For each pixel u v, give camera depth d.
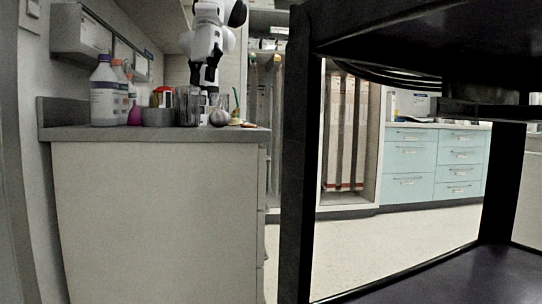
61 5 0.620
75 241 0.642
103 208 0.648
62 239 0.635
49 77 0.638
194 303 0.717
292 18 0.312
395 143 2.668
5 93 0.477
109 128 0.629
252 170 0.706
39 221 0.595
